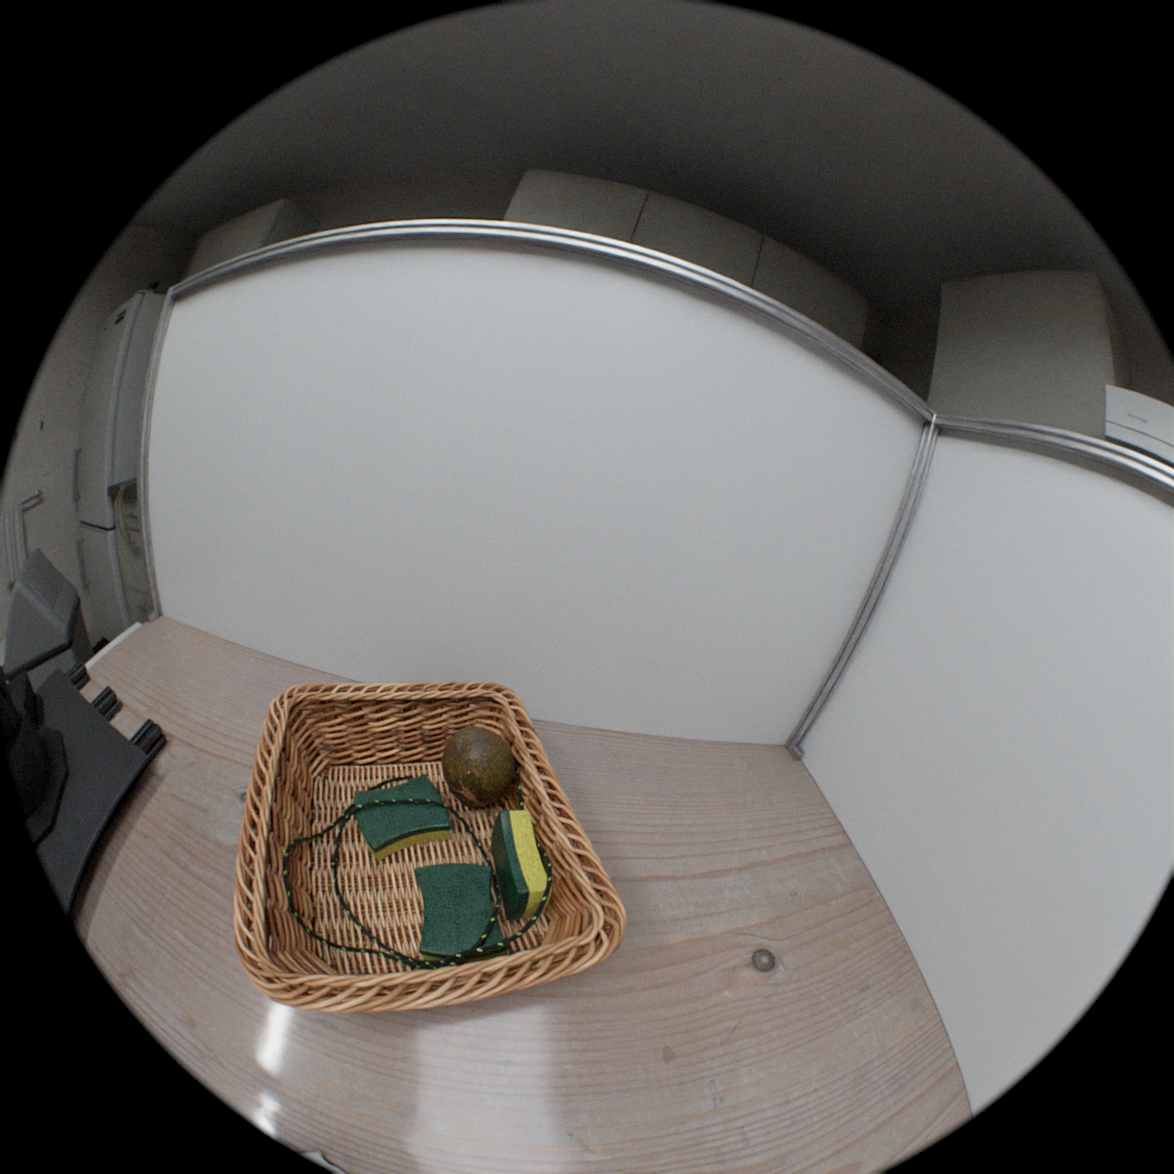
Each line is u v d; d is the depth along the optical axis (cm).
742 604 48.9
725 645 51.4
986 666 29.4
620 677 51.9
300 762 28.1
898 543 45.0
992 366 45.0
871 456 41.2
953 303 50.3
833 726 53.8
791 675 55.3
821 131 26.9
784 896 33.6
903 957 23.3
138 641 30.0
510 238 26.5
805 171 47.8
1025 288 24.0
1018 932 11.6
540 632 47.8
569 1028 17.9
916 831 32.5
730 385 36.8
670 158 61.4
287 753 26.3
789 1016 19.2
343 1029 11.0
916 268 66.5
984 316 41.6
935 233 42.9
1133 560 9.6
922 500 41.9
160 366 20.2
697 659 51.9
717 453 40.2
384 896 23.2
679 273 29.2
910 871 30.6
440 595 44.3
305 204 57.6
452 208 80.9
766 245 76.4
